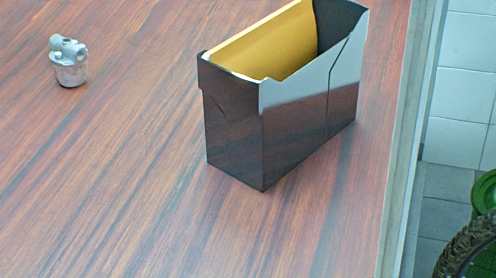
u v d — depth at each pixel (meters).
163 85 1.808
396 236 0.817
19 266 1.347
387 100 1.750
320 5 1.609
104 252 1.371
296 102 1.458
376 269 0.853
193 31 2.015
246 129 1.431
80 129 1.669
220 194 1.494
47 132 1.661
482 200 2.071
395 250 0.829
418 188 2.670
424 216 2.567
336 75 1.542
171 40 1.978
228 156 1.512
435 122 2.686
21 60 1.901
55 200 1.484
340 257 1.356
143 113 1.716
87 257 1.362
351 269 1.333
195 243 1.387
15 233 1.412
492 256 2.040
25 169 1.561
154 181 1.527
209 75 1.402
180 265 1.344
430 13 0.659
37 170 1.558
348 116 1.659
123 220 1.437
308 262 1.347
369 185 1.512
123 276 1.324
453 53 2.516
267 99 1.372
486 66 2.513
